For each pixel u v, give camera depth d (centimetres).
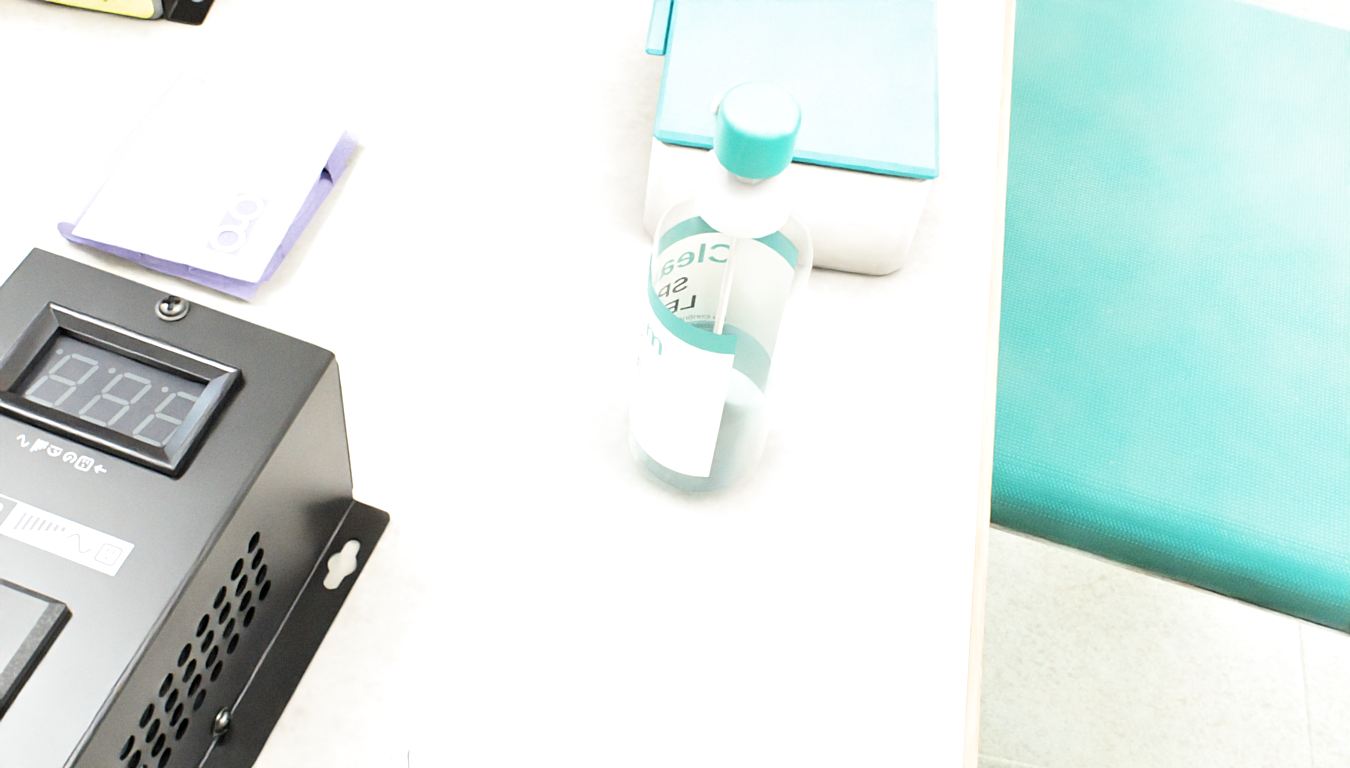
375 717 35.3
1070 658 121.4
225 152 44.3
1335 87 94.5
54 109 46.1
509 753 35.1
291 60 48.3
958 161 48.4
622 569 38.3
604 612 37.5
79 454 31.6
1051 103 91.1
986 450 41.7
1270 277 84.0
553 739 35.4
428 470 39.5
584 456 40.3
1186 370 79.4
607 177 46.5
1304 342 81.4
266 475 32.3
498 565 38.0
